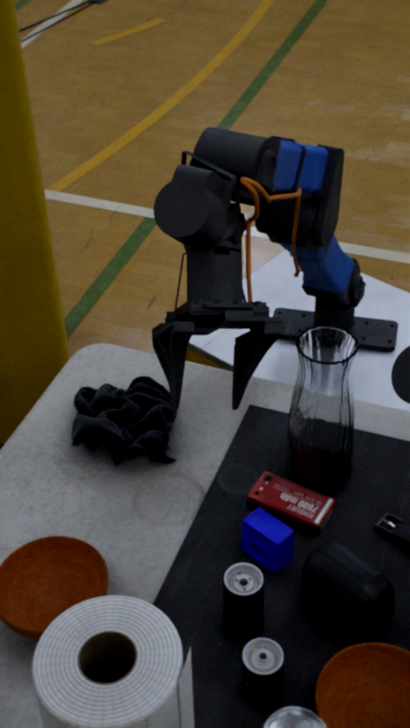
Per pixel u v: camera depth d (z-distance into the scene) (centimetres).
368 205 308.3
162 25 430.5
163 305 270.5
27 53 410.6
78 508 115.6
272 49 406.3
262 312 94.8
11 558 104.0
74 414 128.4
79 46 415.0
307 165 113.4
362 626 97.4
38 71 396.2
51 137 351.4
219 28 425.8
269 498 112.8
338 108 362.1
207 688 96.6
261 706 94.7
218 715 94.4
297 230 120.4
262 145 96.3
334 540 100.6
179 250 291.9
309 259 129.9
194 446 123.0
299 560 108.2
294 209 119.9
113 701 70.8
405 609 102.9
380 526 110.5
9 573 103.9
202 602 104.3
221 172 95.0
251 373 99.1
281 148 101.6
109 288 277.7
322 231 119.0
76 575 105.8
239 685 96.7
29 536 112.6
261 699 94.0
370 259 284.8
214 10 442.1
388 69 386.7
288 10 438.9
